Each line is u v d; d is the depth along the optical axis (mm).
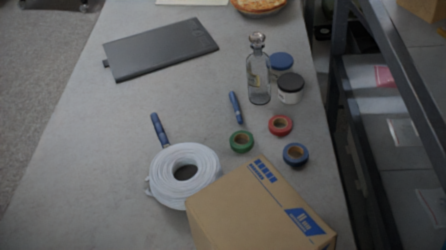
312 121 1157
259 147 1099
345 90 1506
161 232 930
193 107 1234
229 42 1479
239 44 1465
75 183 1051
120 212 977
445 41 961
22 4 3307
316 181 1005
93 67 1421
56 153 1133
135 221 956
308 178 1013
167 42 1485
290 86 1182
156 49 1457
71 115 1245
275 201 786
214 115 1202
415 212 1117
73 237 936
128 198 1005
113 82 1351
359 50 2096
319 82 2108
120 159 1101
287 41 1459
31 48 2922
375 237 1486
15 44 2976
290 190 803
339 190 981
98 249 910
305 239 721
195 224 788
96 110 1254
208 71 1360
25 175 1082
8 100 2505
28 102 2478
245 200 791
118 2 1762
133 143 1141
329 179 1007
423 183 1184
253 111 1204
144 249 902
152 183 965
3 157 2156
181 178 1040
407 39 977
